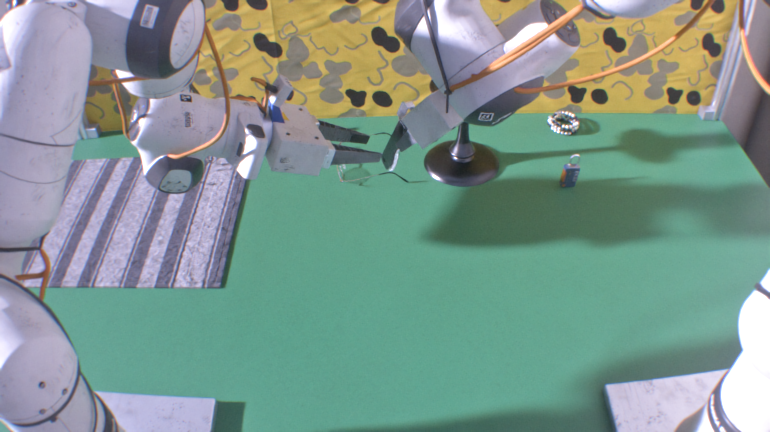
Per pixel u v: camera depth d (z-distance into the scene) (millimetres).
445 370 863
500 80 641
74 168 1246
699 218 1092
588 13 1206
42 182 446
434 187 1174
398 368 867
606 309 937
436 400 825
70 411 541
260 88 1309
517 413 804
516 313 939
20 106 413
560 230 1077
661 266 1002
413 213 1119
